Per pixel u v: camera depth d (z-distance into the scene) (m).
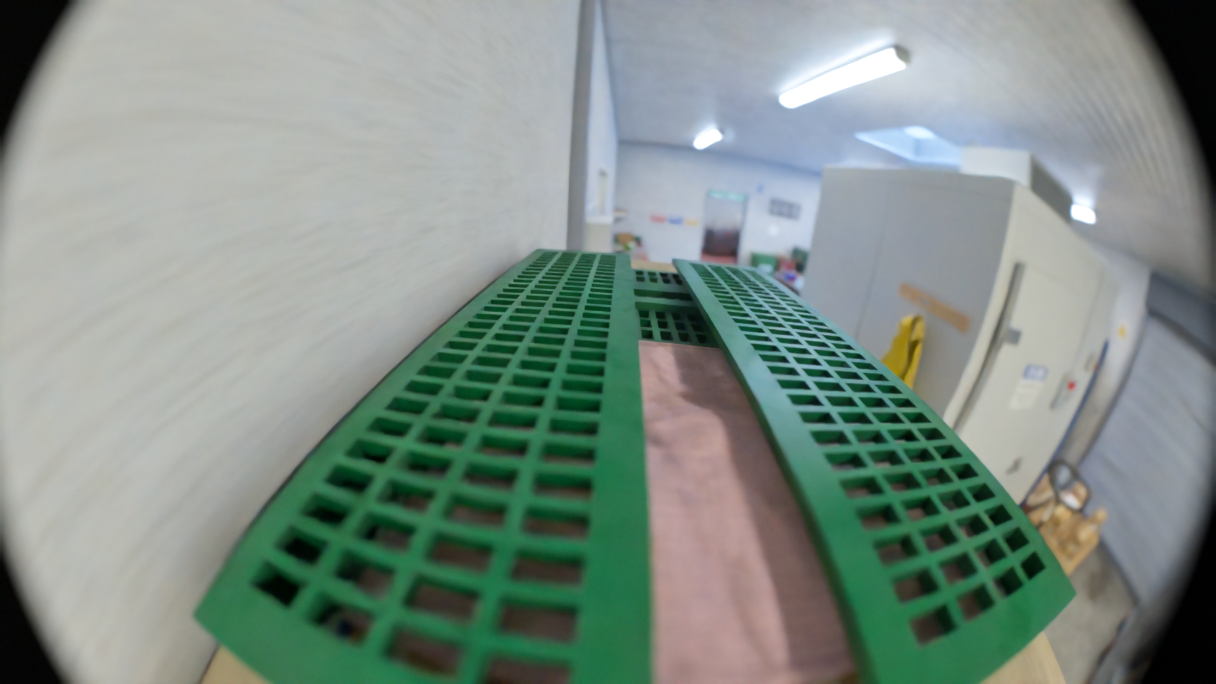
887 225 1.329
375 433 0.150
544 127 0.640
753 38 1.390
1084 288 0.604
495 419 0.180
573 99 0.924
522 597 0.091
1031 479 1.161
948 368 0.953
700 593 0.108
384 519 0.110
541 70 0.542
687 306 0.414
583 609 0.089
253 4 0.054
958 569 0.091
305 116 0.119
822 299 1.988
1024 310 0.675
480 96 0.329
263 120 0.094
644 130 5.176
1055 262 0.612
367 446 0.146
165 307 0.066
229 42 0.054
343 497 0.112
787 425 0.177
